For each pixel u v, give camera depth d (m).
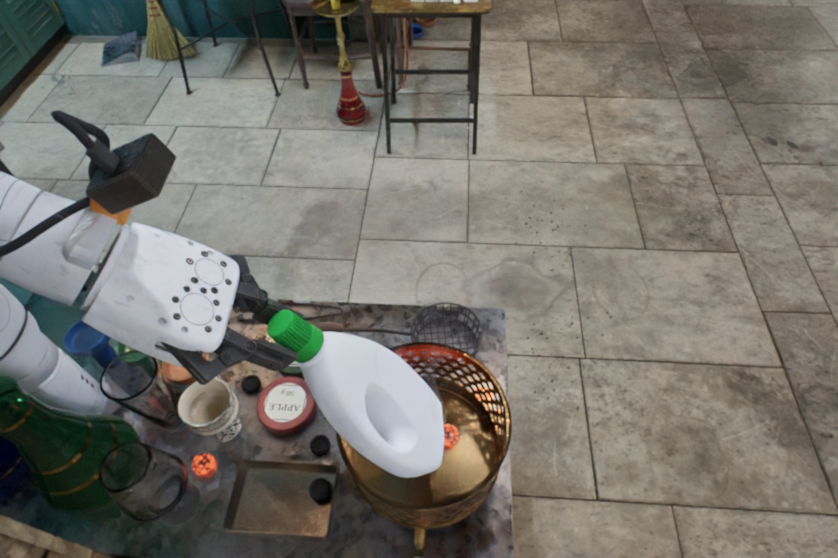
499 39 3.008
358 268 2.022
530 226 2.135
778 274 1.966
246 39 3.050
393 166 2.371
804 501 1.486
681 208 2.179
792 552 1.409
